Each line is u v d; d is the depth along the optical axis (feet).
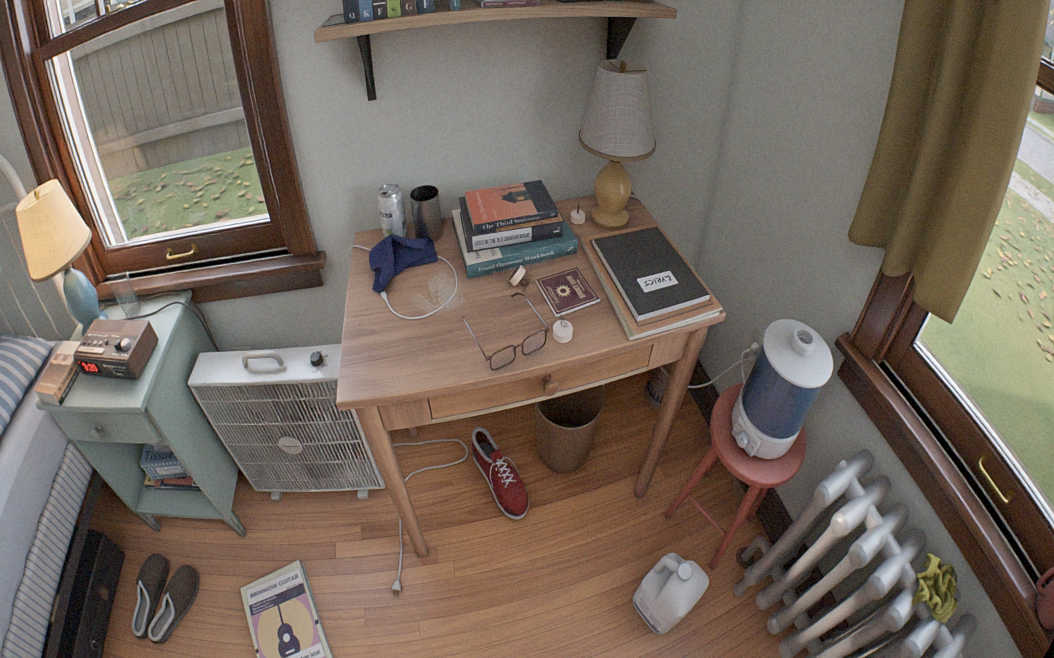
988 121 1.297
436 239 3.541
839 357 2.856
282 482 3.936
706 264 4.822
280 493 4.007
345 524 3.881
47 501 2.041
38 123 2.347
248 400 3.292
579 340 2.696
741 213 4.101
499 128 3.661
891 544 1.762
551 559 3.686
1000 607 0.982
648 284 2.952
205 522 3.573
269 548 3.524
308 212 3.538
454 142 3.618
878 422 2.360
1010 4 1.030
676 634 2.973
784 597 2.711
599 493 4.232
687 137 4.175
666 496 4.126
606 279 3.071
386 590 3.382
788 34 3.114
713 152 4.346
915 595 1.419
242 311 3.802
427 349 2.646
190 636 2.560
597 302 2.964
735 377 4.348
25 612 1.270
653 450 3.694
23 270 2.785
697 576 2.830
